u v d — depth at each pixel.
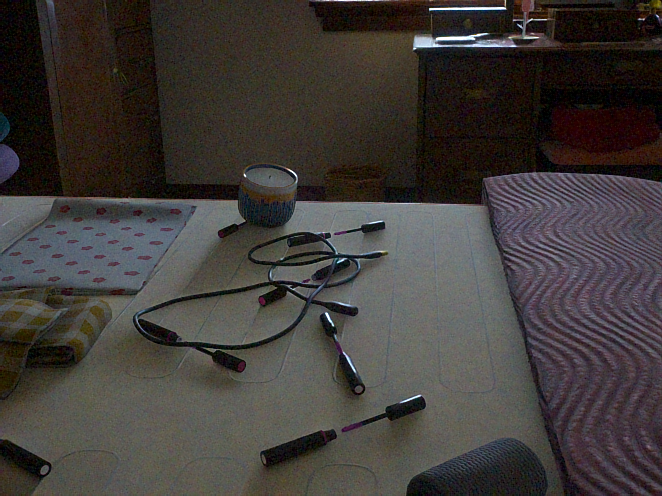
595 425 0.599
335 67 2.846
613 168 2.278
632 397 0.625
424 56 2.265
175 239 1.118
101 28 2.321
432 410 0.675
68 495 0.572
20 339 0.740
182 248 1.081
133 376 0.739
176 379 0.733
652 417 0.595
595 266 0.892
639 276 0.865
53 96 2.025
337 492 0.571
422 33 2.769
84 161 2.226
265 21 2.816
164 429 0.653
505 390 0.706
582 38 2.337
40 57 1.969
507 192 1.201
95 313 0.815
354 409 0.679
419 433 0.642
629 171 2.278
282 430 0.649
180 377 0.737
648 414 0.599
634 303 0.793
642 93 2.633
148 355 0.780
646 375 0.654
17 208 1.278
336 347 0.775
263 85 2.900
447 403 0.686
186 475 0.593
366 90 2.863
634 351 0.695
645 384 0.640
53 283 0.945
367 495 0.567
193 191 3.065
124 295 0.926
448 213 1.219
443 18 2.526
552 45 2.220
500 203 1.174
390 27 2.758
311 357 0.771
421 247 1.072
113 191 2.446
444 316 0.858
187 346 0.778
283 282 0.921
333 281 0.959
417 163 2.381
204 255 1.053
